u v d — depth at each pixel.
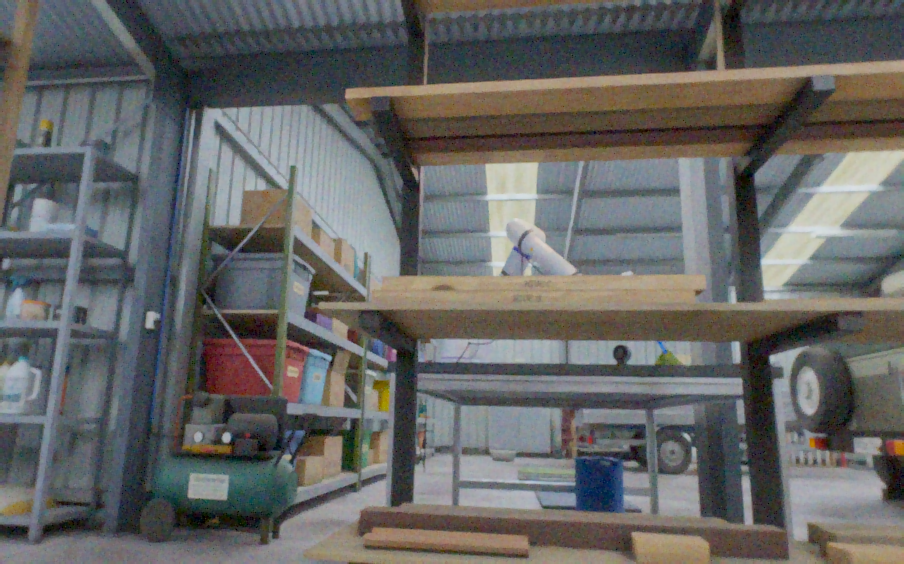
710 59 2.905
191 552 2.551
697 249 2.915
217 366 3.475
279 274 3.536
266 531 2.766
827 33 3.001
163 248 3.242
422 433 9.496
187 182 3.404
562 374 1.908
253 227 3.538
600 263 10.885
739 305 0.995
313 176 5.794
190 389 3.353
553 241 10.357
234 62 3.433
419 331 1.321
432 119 1.269
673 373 1.857
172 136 3.332
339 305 1.088
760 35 3.046
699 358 2.884
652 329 1.206
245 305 3.542
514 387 1.932
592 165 8.369
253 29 3.277
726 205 9.078
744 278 1.379
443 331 1.311
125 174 3.241
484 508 1.314
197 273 3.406
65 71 3.584
